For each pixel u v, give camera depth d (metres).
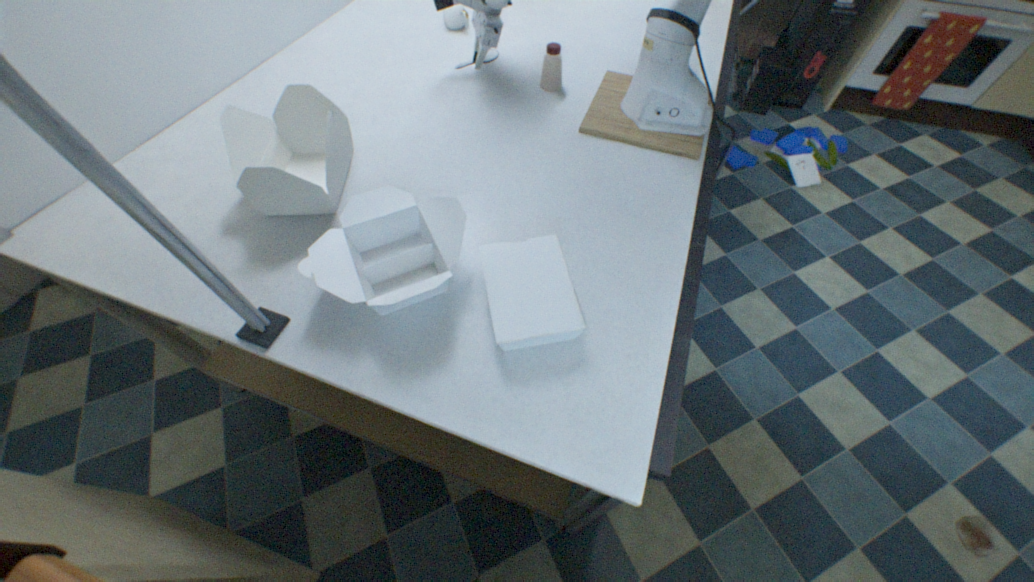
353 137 0.988
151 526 0.787
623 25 1.348
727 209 1.949
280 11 1.184
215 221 0.826
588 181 0.909
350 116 1.037
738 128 2.321
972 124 2.288
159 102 0.969
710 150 0.984
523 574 1.126
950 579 1.138
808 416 1.387
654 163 0.948
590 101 1.090
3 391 1.402
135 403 1.382
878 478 1.280
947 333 1.579
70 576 0.387
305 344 0.673
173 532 0.809
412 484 1.252
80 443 1.309
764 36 2.654
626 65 1.200
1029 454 1.330
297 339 0.678
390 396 0.626
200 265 0.540
